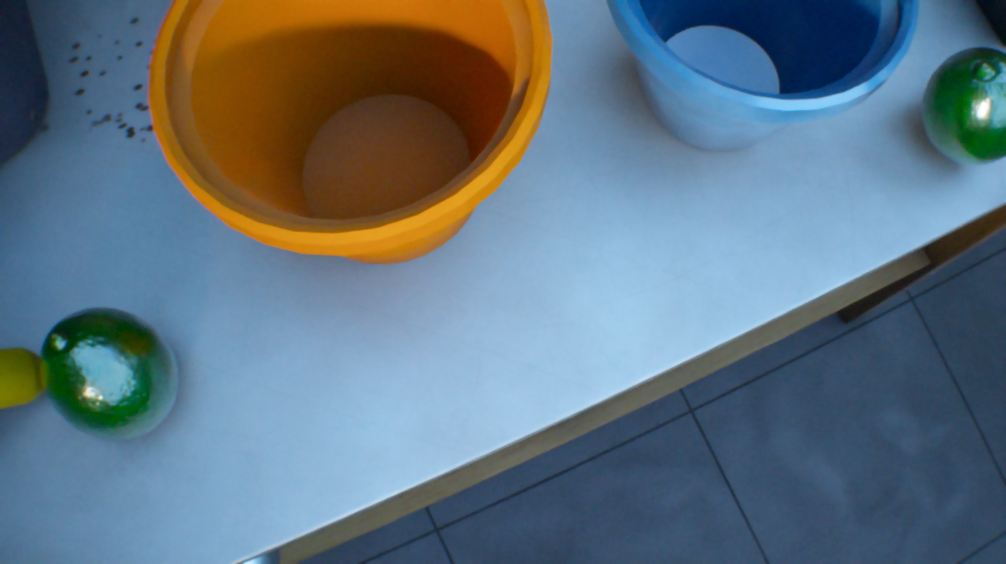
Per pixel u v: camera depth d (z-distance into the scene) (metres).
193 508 0.346
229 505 0.348
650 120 0.405
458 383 0.368
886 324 1.331
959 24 0.433
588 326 0.378
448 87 0.375
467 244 0.384
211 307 0.369
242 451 0.354
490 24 0.316
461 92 0.369
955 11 0.435
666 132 0.404
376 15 0.346
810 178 0.403
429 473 0.357
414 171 0.385
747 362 1.301
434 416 0.363
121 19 0.403
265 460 0.354
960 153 0.381
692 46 0.410
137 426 0.320
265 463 0.353
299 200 0.366
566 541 1.218
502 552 1.208
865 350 1.318
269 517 0.348
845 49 0.349
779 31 0.397
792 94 0.314
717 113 0.333
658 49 0.302
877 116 0.414
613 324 0.379
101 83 0.393
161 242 0.375
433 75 0.374
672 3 0.388
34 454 0.346
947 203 0.404
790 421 1.282
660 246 0.389
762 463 1.263
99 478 0.346
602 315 0.379
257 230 0.263
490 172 0.272
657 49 0.302
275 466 0.353
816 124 0.410
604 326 0.378
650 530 1.229
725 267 0.388
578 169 0.396
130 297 0.367
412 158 0.386
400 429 0.361
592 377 0.372
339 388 0.364
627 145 0.401
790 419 1.283
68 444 0.348
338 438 0.358
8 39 0.327
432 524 1.212
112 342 0.307
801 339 1.316
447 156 0.387
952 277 1.359
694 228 0.392
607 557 1.215
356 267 0.378
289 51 0.341
